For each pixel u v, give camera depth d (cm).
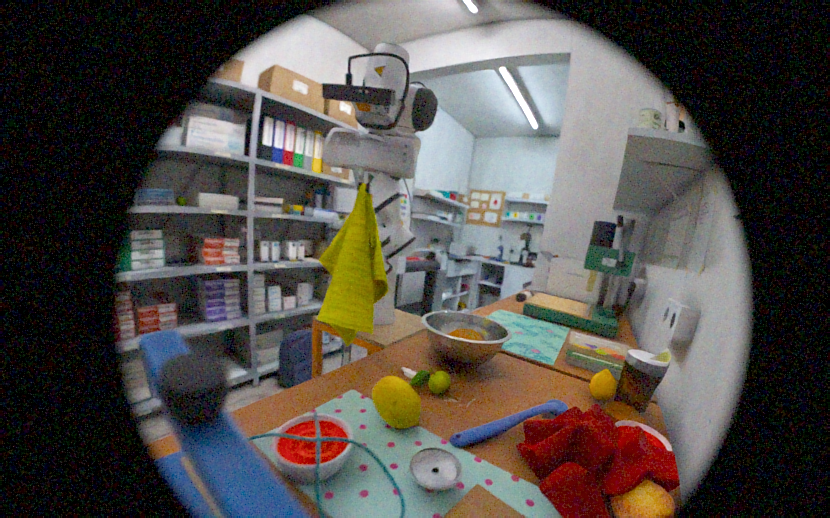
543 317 123.3
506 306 140.0
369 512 29.6
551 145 397.5
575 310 123.1
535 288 173.8
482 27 185.8
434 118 64.0
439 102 344.4
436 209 414.1
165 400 13.1
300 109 172.1
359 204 57.1
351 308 58.4
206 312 159.3
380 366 63.4
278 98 151.4
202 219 172.0
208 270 147.1
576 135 170.2
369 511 29.7
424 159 359.6
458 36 196.9
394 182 106.0
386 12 179.9
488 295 449.6
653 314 99.4
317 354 116.2
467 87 294.9
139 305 128.8
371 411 47.5
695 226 69.2
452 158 415.3
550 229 189.5
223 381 15.2
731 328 38.5
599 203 170.8
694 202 73.5
